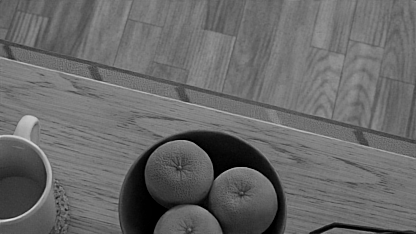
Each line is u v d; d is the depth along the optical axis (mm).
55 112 1075
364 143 1562
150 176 963
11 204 1023
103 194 1045
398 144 1564
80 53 1599
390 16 1650
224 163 1022
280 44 1622
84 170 1054
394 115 1587
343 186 1061
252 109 1573
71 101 1081
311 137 1079
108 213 1038
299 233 1040
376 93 1599
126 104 1083
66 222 1026
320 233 1033
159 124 1076
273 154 1070
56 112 1075
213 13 1636
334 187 1060
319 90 1596
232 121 1081
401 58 1623
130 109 1081
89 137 1067
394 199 1058
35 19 1617
